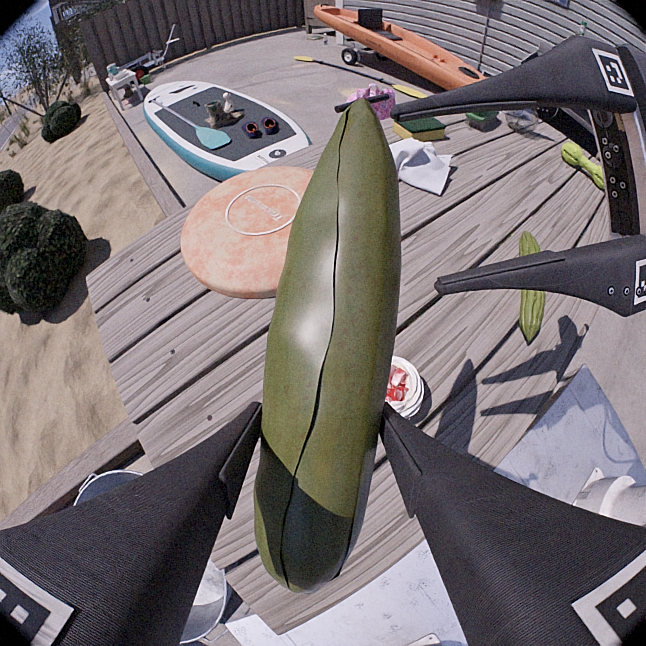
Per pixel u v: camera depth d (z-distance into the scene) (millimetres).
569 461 372
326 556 68
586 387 427
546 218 433
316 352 72
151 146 2088
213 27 3838
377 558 234
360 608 300
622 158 99
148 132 2256
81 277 1441
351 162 80
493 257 390
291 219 380
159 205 1548
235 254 360
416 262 386
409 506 53
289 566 68
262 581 224
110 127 2549
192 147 1715
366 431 73
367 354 74
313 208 80
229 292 359
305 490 69
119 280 392
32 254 1072
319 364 72
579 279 83
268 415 78
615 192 115
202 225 387
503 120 618
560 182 492
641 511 191
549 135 607
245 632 277
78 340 1249
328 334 72
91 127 2726
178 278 387
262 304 363
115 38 2771
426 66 2146
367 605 302
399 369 270
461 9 1863
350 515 72
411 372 275
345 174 79
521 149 544
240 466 63
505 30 1722
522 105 66
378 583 318
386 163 82
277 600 214
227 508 52
